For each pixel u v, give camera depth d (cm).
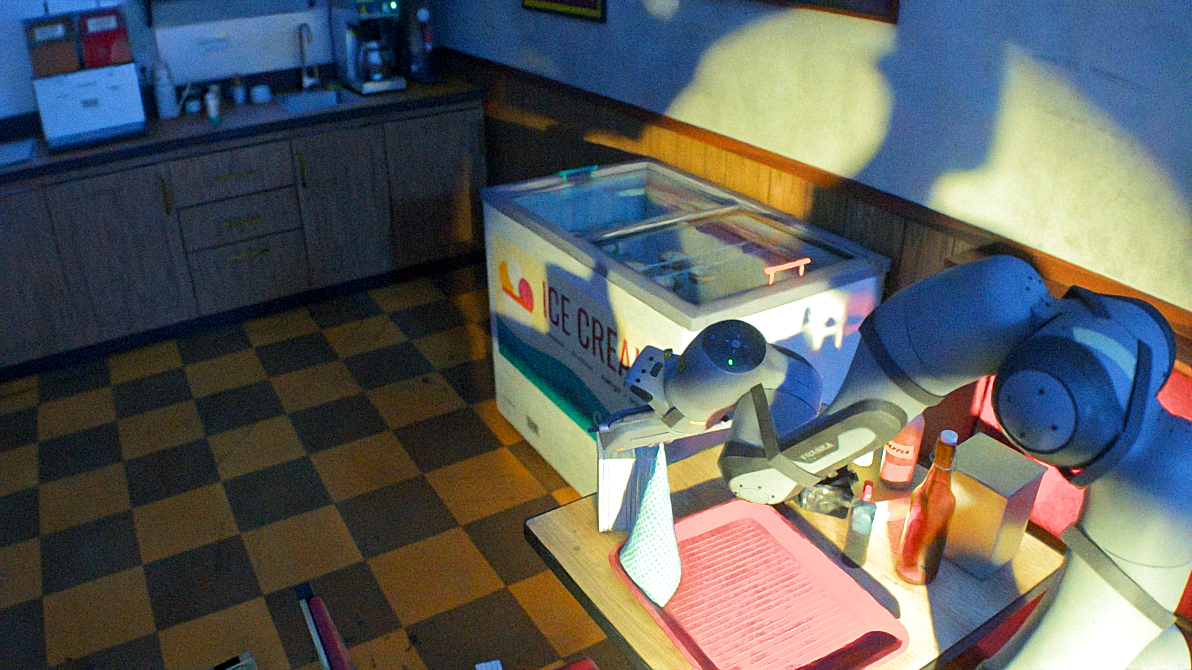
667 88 279.3
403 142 380.4
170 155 328.3
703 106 265.9
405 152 382.9
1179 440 62.1
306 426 302.5
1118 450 61.5
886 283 219.9
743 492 96.1
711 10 250.2
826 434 85.5
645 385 107.1
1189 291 150.0
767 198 251.7
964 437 194.3
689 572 131.0
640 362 109.0
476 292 403.7
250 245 359.9
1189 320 151.1
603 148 323.2
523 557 242.8
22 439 291.5
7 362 319.9
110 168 317.1
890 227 213.8
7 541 241.0
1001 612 121.0
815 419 87.4
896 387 80.4
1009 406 65.1
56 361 337.6
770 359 96.1
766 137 245.0
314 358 347.4
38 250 312.0
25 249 309.0
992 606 122.3
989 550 124.5
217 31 375.5
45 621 212.6
